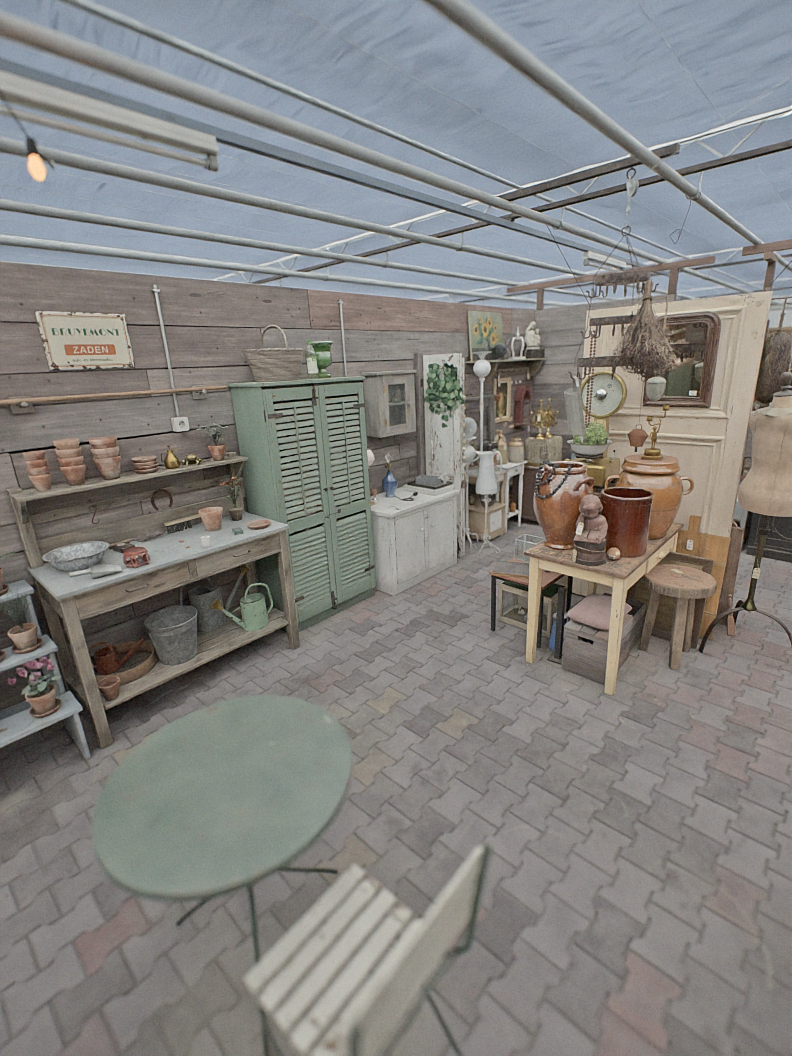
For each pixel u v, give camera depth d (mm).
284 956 1183
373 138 2559
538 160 2947
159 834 1241
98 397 2675
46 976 1588
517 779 2252
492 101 2258
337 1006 1086
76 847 2022
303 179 3084
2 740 2206
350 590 3865
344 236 4449
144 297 2805
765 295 2711
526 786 2219
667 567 3082
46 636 2555
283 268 5327
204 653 2968
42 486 2493
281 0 1586
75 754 2528
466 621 3641
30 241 3246
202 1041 1416
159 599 3181
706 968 1535
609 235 4865
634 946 1596
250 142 2093
